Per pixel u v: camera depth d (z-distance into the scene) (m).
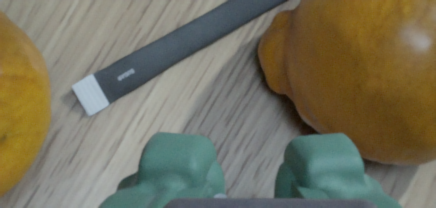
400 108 0.387
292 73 0.411
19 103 0.384
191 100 0.444
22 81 0.384
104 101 0.439
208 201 0.183
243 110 0.445
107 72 0.437
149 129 0.442
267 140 0.444
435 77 0.383
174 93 0.444
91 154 0.439
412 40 0.381
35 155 0.401
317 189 0.275
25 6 0.445
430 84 0.383
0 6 0.444
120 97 0.443
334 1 0.395
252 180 0.442
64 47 0.444
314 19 0.400
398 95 0.385
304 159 0.277
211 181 0.280
